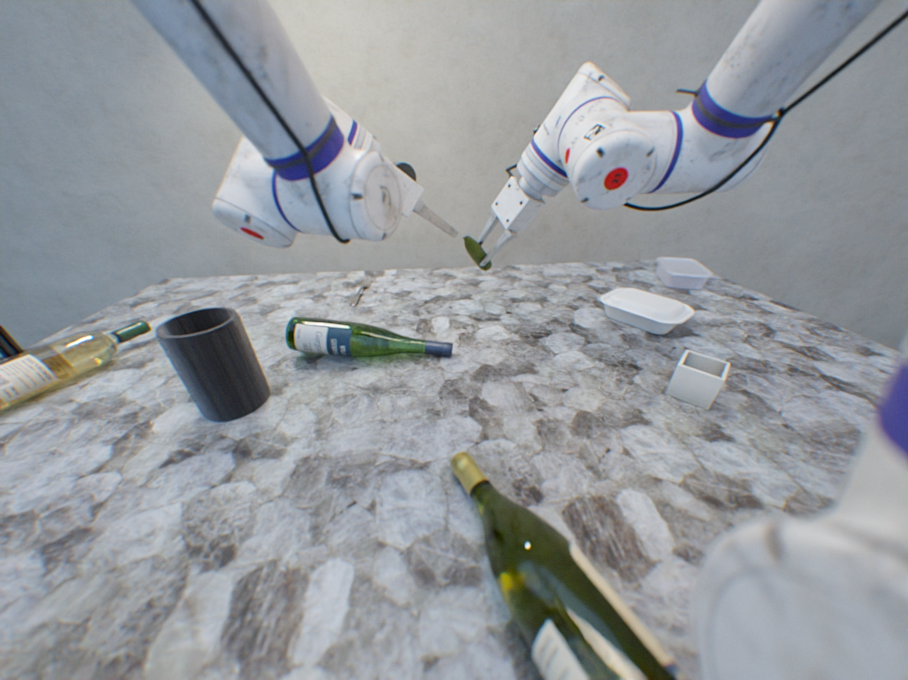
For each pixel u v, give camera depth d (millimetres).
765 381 587
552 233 1428
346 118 465
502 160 1259
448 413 524
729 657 138
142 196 1224
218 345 456
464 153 1236
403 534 360
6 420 521
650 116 403
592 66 454
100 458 454
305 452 459
